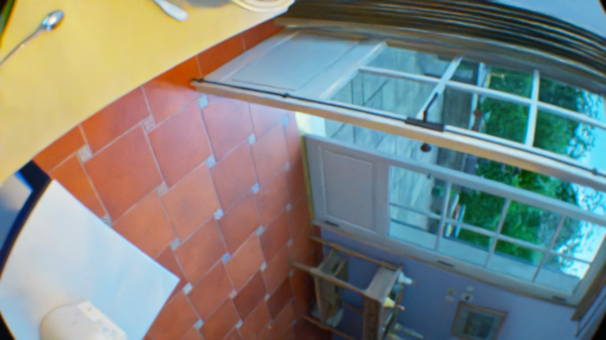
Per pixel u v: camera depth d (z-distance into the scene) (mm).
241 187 2165
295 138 2518
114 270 625
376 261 2779
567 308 1999
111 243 609
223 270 2209
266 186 2376
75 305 549
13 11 291
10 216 832
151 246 1684
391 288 2557
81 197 1308
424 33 1549
